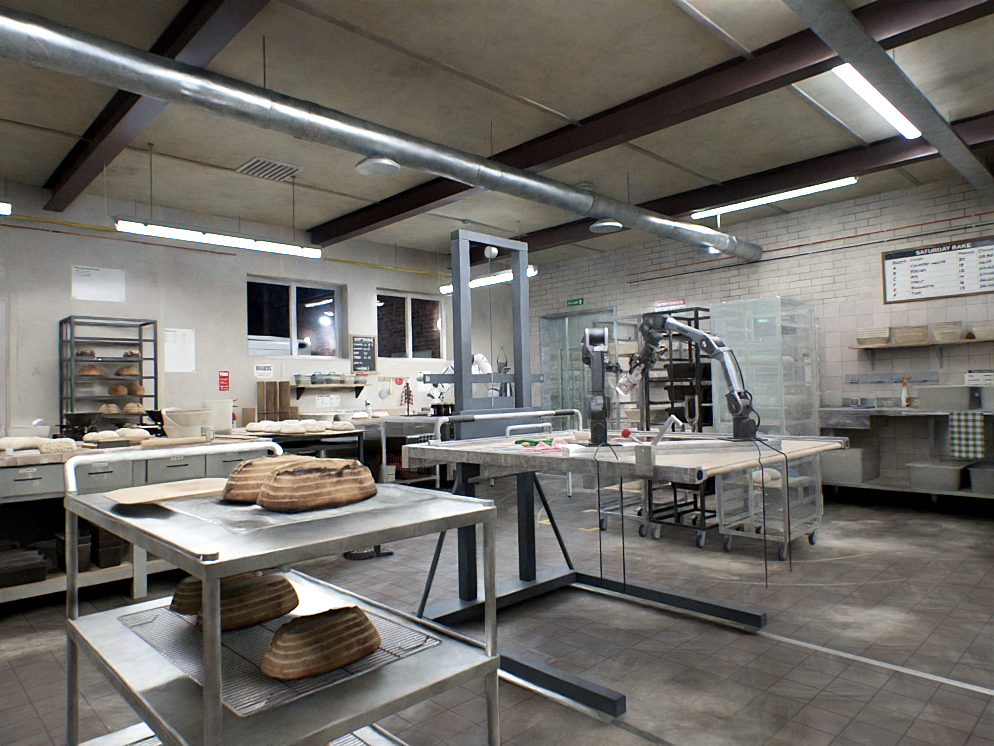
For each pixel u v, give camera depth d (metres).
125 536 1.292
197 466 4.005
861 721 2.202
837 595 3.512
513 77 3.834
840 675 2.551
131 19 3.156
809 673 2.576
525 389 3.595
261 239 5.210
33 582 3.419
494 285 9.290
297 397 7.126
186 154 4.919
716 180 5.840
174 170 5.257
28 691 2.584
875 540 4.710
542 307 9.569
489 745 1.394
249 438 4.300
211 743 0.987
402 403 8.057
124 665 1.395
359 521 1.279
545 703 2.382
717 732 2.154
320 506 1.280
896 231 6.266
